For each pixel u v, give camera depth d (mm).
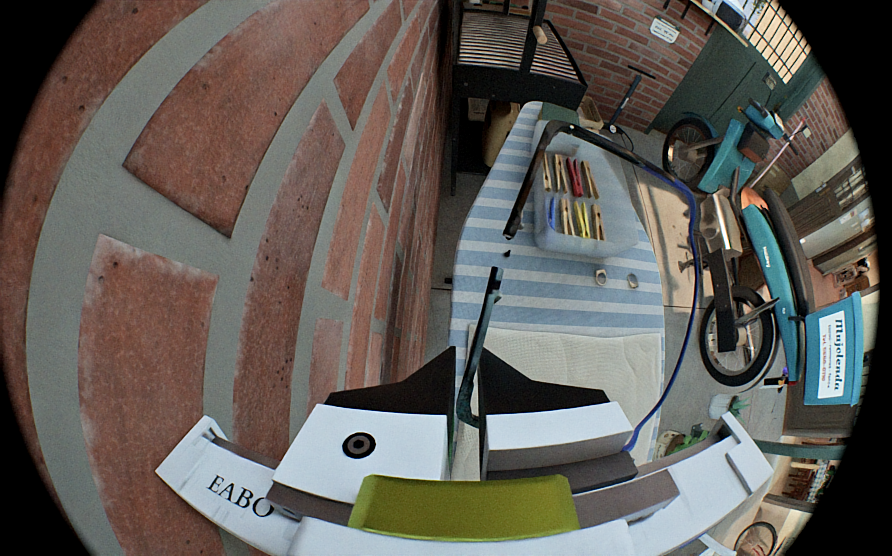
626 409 272
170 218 54
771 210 469
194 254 67
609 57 987
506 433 54
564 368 292
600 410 55
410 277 582
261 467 51
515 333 306
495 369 91
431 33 455
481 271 331
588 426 51
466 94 706
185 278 61
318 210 156
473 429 279
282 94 91
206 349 73
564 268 328
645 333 299
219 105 59
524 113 405
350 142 188
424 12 340
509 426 56
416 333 768
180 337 59
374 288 298
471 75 629
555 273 327
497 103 858
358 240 236
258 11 52
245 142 79
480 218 350
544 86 620
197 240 67
